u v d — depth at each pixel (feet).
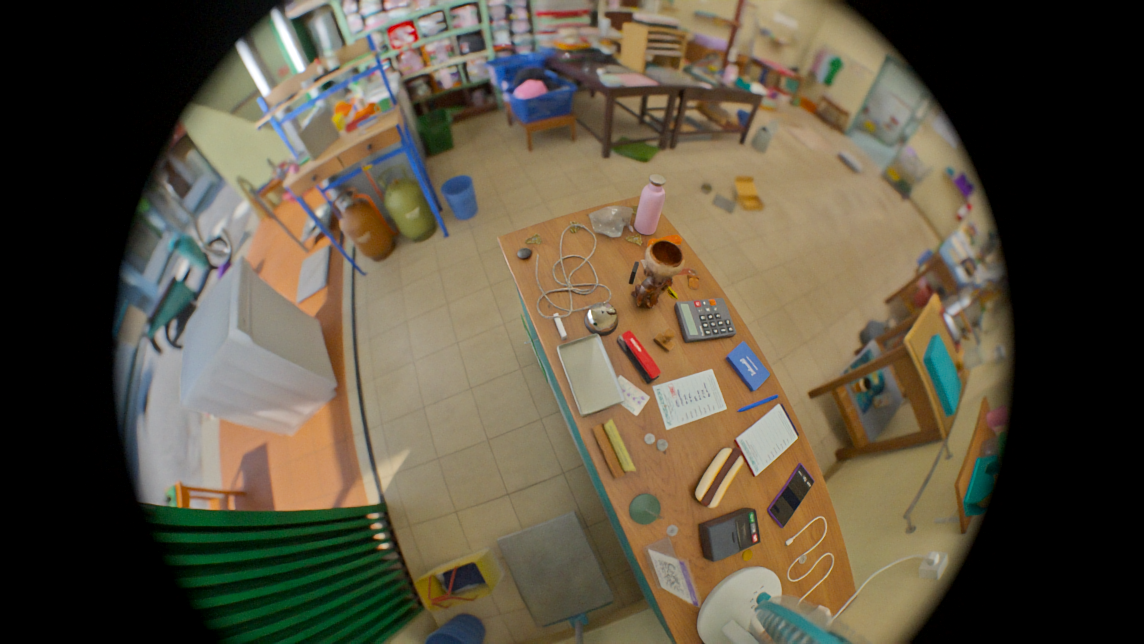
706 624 1.400
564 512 4.322
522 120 6.911
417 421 4.926
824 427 4.540
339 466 4.585
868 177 8.538
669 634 2.207
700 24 7.672
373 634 2.442
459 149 8.208
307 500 4.279
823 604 1.340
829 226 6.709
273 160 6.772
